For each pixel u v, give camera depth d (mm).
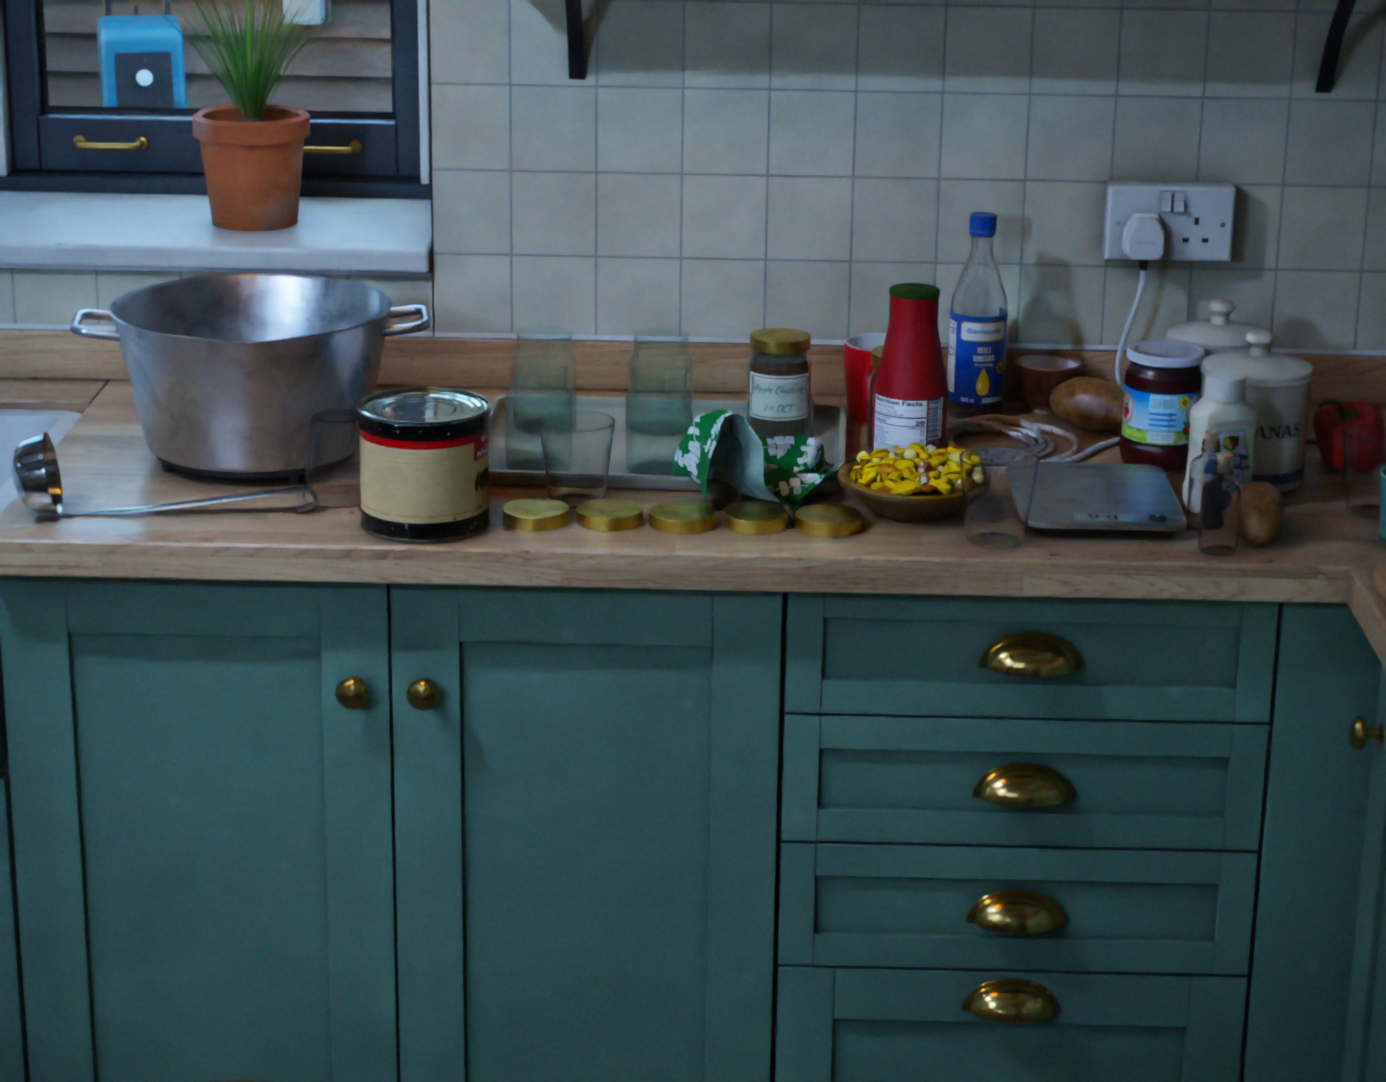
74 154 3708
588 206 3386
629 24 3317
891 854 3022
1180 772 2994
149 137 3699
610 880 3046
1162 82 3327
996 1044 3100
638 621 2944
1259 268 3395
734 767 2993
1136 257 3330
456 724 2984
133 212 3569
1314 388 3432
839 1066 3112
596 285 3417
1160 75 3324
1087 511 2966
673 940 3067
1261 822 3024
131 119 3692
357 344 3039
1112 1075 3109
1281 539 2946
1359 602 2818
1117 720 2974
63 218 3529
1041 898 3032
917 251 3396
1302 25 3303
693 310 3424
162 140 3699
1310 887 3025
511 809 3022
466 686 2979
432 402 2939
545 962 3079
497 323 3434
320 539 2899
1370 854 2933
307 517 2967
